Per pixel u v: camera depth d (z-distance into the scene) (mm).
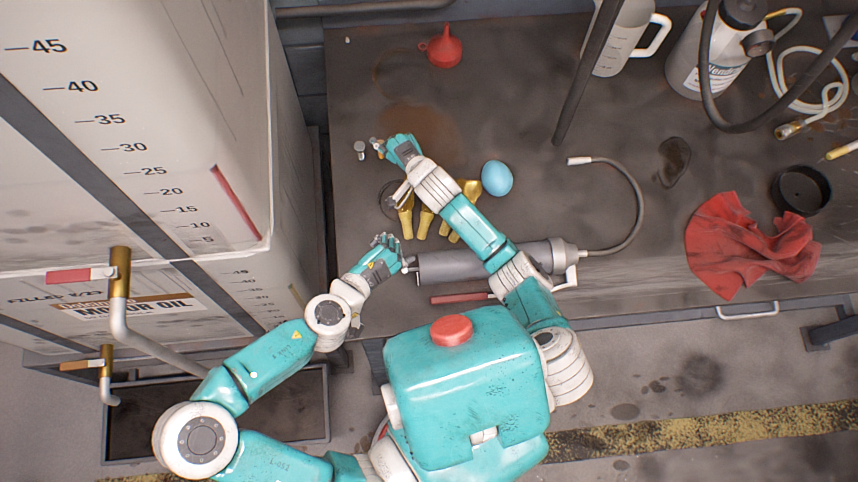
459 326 654
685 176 1302
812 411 2057
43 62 527
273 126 1124
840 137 1342
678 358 2097
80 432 1964
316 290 1543
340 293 834
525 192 1279
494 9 1378
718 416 2043
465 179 1277
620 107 1347
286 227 1170
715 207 1278
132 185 749
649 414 2037
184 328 1421
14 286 1041
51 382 2007
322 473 764
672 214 1275
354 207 1257
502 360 623
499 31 1397
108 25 507
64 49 514
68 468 1931
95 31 505
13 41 500
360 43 1375
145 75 574
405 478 782
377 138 1306
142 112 613
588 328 1893
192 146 700
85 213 808
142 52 554
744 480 1984
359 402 2019
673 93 1362
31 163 678
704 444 2014
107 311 1230
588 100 1350
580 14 1418
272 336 781
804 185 1286
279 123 1195
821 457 2014
